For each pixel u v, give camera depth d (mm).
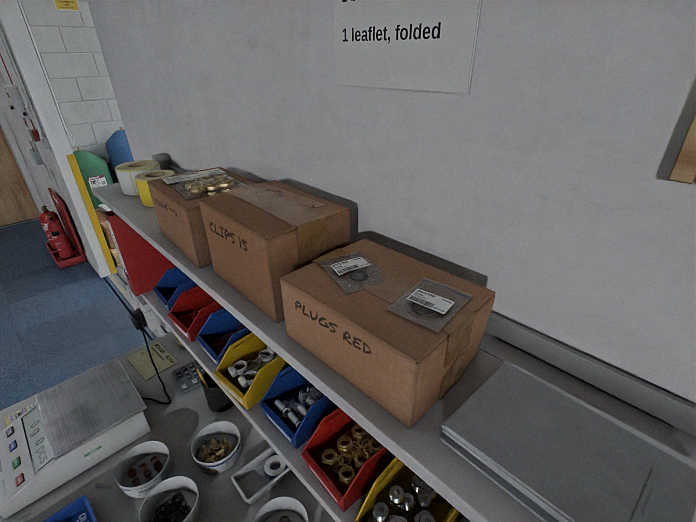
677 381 360
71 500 856
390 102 485
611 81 317
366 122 526
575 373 418
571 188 368
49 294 3192
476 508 301
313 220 487
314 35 539
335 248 535
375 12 450
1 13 2444
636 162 324
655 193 322
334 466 581
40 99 2718
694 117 276
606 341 395
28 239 4143
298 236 478
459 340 375
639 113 311
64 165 2947
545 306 430
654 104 302
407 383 340
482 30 375
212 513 829
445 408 386
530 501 303
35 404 1090
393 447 355
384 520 495
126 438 959
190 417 1048
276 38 599
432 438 356
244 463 929
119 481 868
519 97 372
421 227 521
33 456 874
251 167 799
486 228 449
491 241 451
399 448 349
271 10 585
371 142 532
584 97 334
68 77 3832
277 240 458
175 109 975
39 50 3612
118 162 4105
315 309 409
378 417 377
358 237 626
